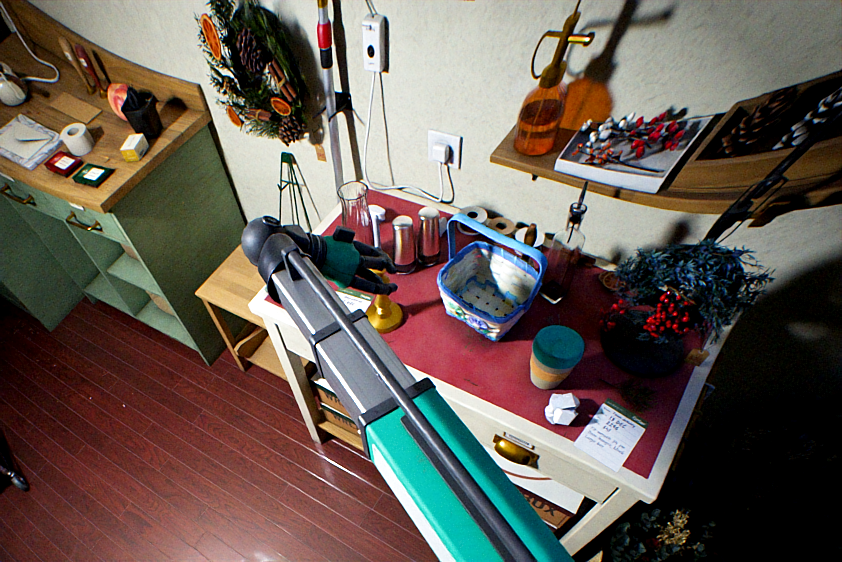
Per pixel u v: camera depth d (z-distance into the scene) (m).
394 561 1.604
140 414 2.032
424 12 0.892
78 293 2.364
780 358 1.024
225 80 1.155
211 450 1.901
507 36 0.847
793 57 0.761
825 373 1.020
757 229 0.874
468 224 0.844
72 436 2.050
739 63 0.771
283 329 1.214
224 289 1.597
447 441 0.498
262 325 1.511
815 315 0.945
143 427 2.002
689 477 1.129
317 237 0.750
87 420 2.070
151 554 1.766
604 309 0.998
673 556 0.992
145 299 2.118
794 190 0.732
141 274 1.825
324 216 1.547
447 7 0.870
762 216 0.715
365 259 0.778
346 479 1.752
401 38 0.938
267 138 1.379
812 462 0.966
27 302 2.156
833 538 1.010
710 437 1.093
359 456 1.781
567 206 1.018
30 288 2.133
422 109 1.025
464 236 1.144
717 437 1.022
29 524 1.912
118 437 2.004
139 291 2.069
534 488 1.201
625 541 0.971
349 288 1.137
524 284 0.963
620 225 0.977
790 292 0.927
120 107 1.393
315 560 1.652
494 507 0.434
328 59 1.008
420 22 0.904
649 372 0.912
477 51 0.881
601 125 0.810
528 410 0.936
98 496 1.905
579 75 0.831
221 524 1.766
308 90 1.151
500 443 1.022
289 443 1.854
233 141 1.471
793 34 0.753
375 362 0.517
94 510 1.883
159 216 1.489
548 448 0.910
